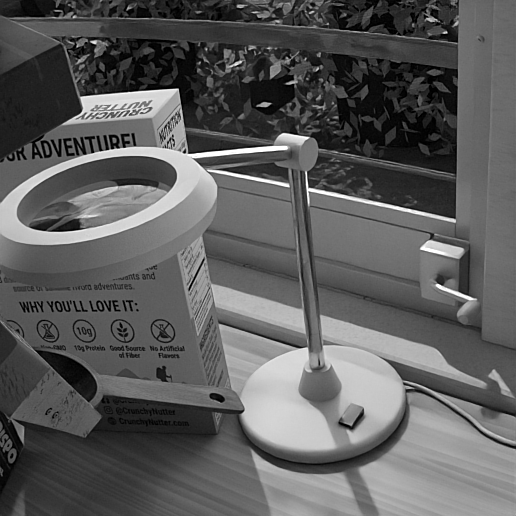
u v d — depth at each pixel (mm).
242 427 711
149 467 684
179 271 604
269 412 711
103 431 719
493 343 803
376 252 838
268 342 825
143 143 534
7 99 253
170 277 607
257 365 795
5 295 621
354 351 783
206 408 426
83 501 651
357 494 662
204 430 713
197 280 646
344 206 822
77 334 646
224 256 936
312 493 662
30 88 258
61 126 523
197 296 648
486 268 751
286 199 852
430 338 812
